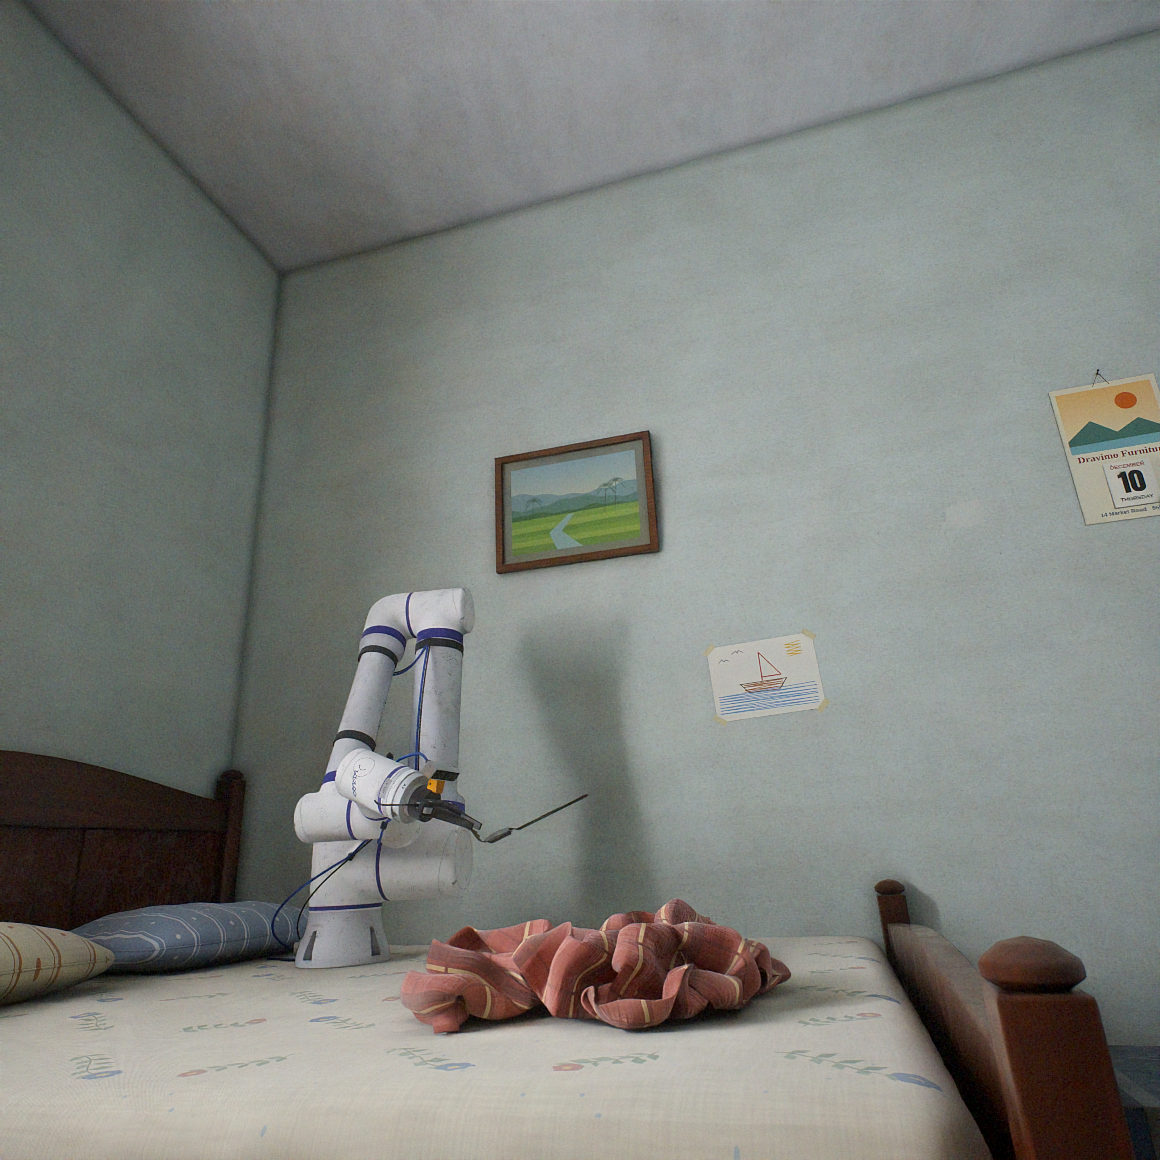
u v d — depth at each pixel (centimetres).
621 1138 63.1
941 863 191.2
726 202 270.7
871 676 209.1
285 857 241.7
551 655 237.2
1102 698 192.4
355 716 179.1
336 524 275.8
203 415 267.6
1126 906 178.4
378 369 292.6
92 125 239.0
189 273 270.9
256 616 273.4
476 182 285.1
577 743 226.4
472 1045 85.0
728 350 252.4
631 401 256.9
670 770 216.5
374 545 268.4
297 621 267.8
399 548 265.1
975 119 252.7
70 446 215.4
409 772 150.9
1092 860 182.9
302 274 320.2
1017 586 205.8
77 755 204.6
